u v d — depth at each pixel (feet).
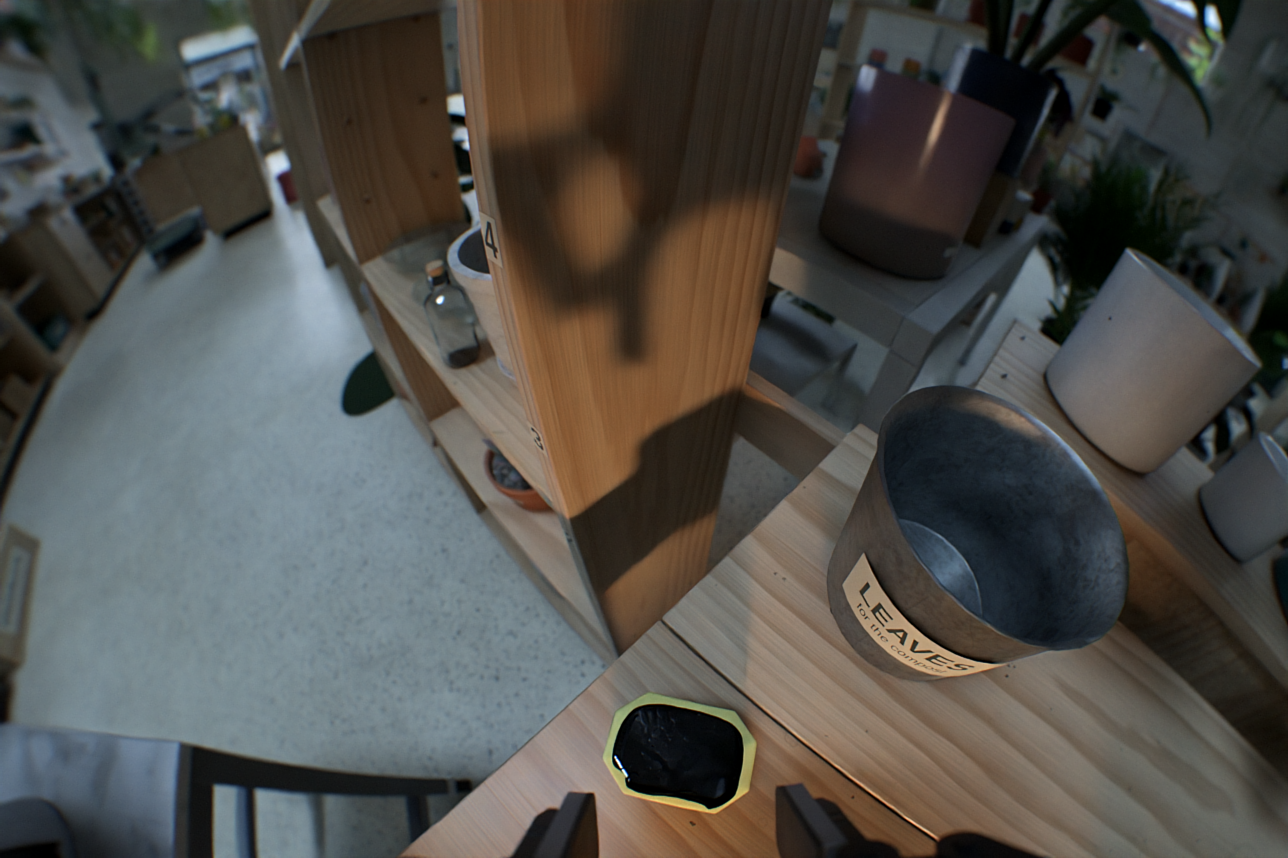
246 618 2.260
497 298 0.525
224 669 1.955
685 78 0.447
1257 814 0.510
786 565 0.830
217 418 3.260
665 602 1.983
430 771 2.130
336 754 1.976
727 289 0.863
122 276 4.973
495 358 1.225
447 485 3.445
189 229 5.636
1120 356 0.784
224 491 2.805
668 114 0.474
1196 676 0.854
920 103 1.131
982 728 0.675
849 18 4.641
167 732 1.433
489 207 0.405
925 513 0.903
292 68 1.277
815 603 0.791
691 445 1.195
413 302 1.358
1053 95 1.570
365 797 1.880
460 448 2.329
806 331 4.045
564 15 0.284
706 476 1.425
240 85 9.544
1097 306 0.851
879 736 0.654
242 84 9.662
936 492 0.856
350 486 3.223
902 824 0.564
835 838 0.237
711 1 0.373
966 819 0.571
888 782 0.606
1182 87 9.137
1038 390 1.037
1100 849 0.521
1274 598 0.739
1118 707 0.715
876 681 0.714
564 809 0.270
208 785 0.493
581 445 0.807
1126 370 0.778
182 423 3.072
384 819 1.838
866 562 0.592
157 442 2.808
